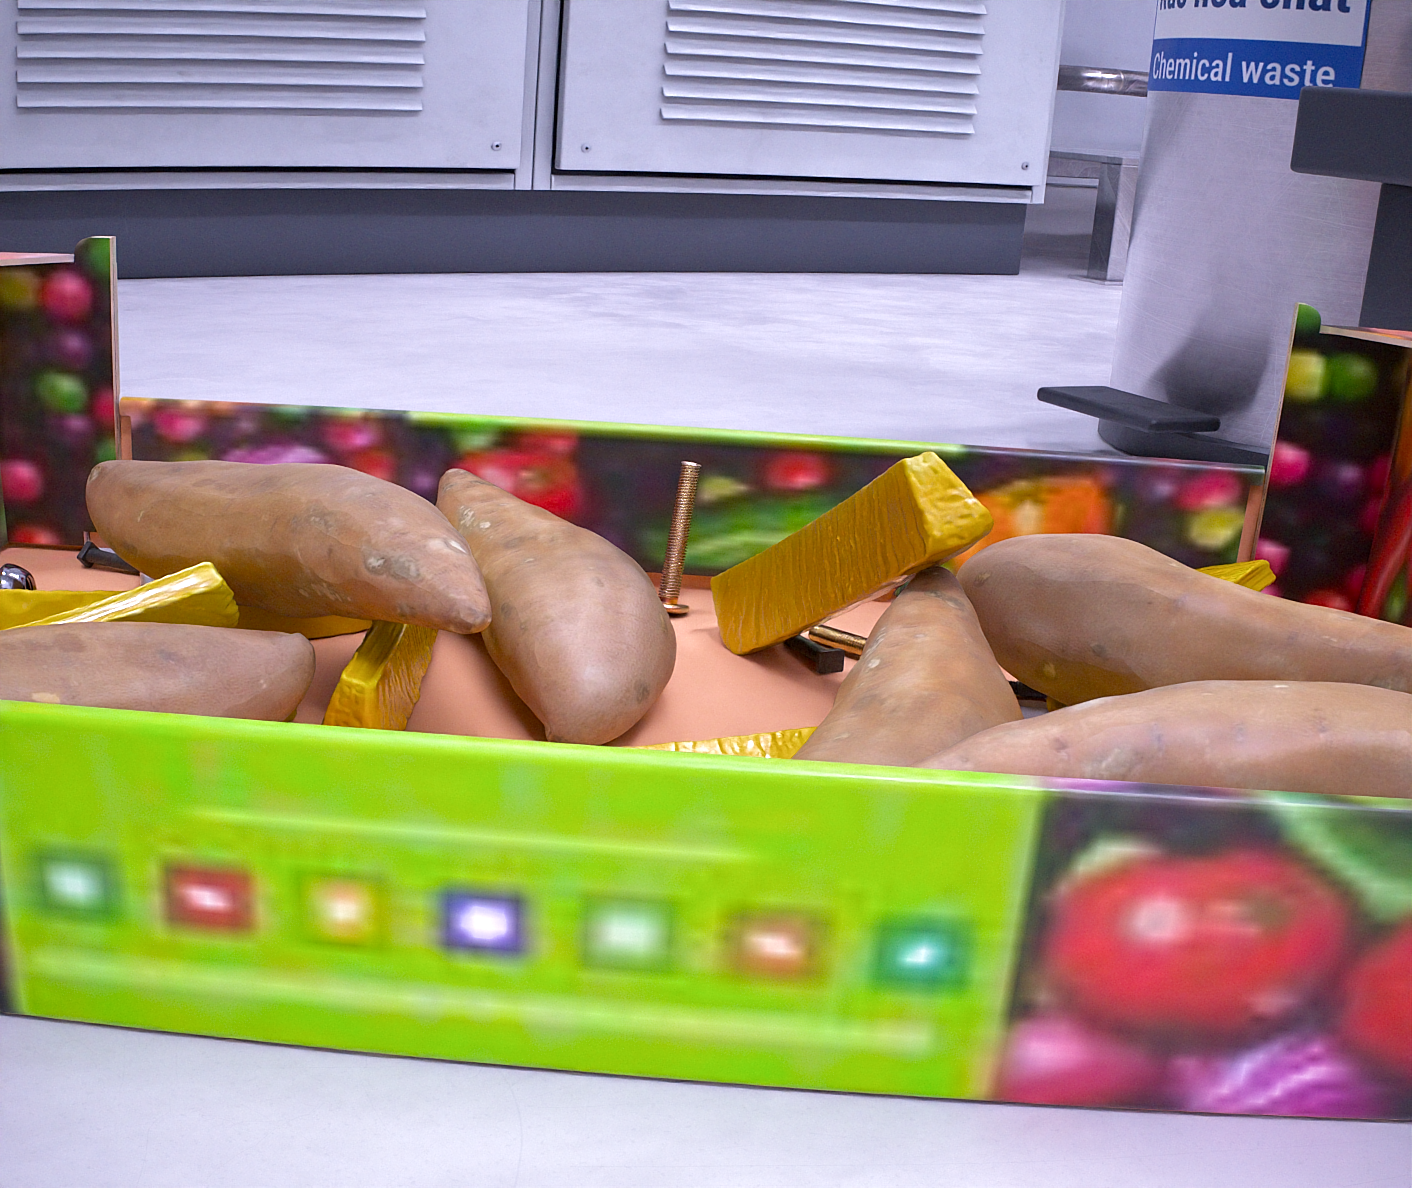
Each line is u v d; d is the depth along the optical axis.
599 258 1.787
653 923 0.327
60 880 0.333
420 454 0.655
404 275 1.692
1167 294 0.946
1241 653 0.443
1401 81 0.821
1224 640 0.447
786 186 1.814
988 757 0.325
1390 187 0.644
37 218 1.529
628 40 1.660
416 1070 0.341
